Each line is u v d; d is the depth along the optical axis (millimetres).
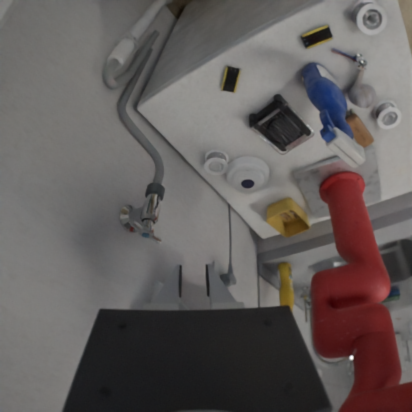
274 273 1040
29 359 312
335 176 685
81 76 549
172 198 699
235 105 583
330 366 903
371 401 313
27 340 320
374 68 477
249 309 197
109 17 690
